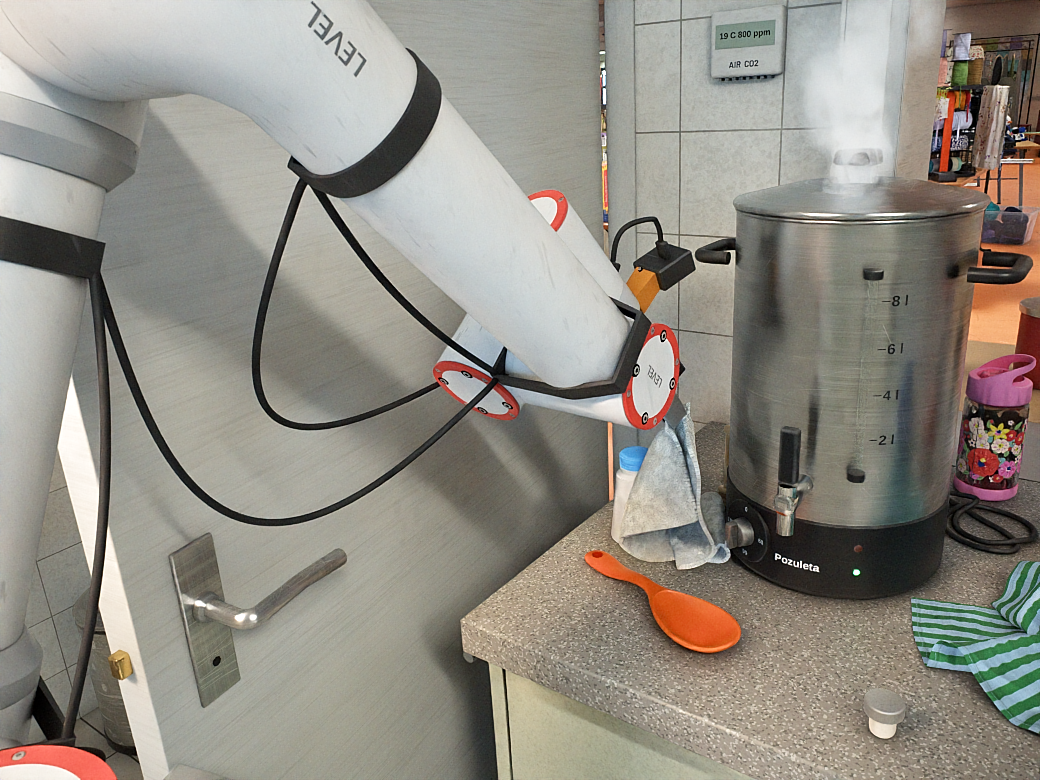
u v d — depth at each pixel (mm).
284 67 342
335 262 791
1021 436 984
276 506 759
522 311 500
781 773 658
